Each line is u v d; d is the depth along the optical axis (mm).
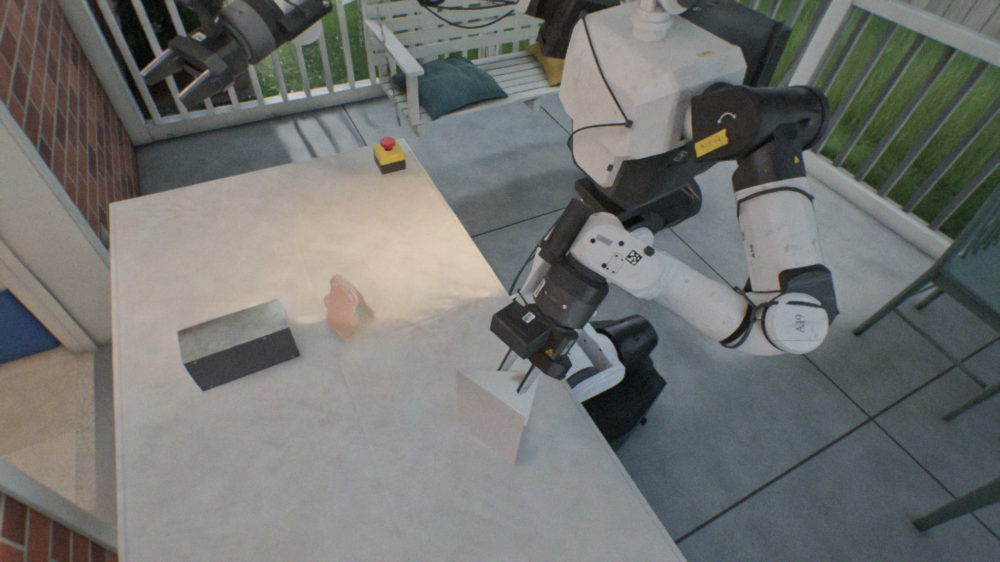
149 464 837
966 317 2193
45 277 1608
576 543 790
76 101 1962
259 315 930
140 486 813
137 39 2944
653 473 1669
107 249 1830
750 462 1711
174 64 803
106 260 1667
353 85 3035
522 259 2289
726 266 2326
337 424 899
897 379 1963
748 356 1999
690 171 937
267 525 784
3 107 1292
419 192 1336
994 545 1573
